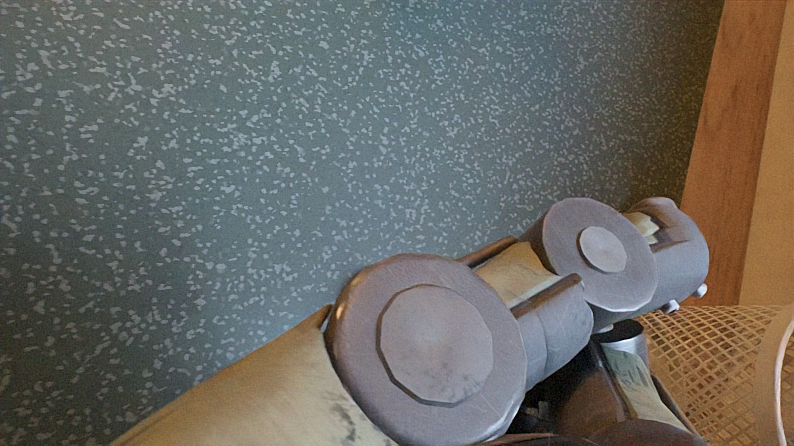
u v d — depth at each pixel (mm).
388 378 51
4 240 168
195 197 196
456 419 51
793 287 312
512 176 265
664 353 212
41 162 176
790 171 350
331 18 235
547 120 283
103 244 180
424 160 244
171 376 182
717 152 346
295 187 214
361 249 222
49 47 183
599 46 312
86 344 173
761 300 324
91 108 186
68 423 167
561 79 293
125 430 173
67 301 172
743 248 340
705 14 367
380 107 238
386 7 249
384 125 237
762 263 335
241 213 202
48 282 171
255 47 217
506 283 67
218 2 213
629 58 323
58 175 178
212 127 203
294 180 214
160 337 182
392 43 247
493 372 54
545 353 63
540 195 271
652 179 312
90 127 184
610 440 55
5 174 171
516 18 286
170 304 186
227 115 206
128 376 176
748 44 385
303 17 229
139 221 186
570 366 77
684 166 328
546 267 68
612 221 75
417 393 50
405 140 241
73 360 170
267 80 216
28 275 169
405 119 243
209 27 210
